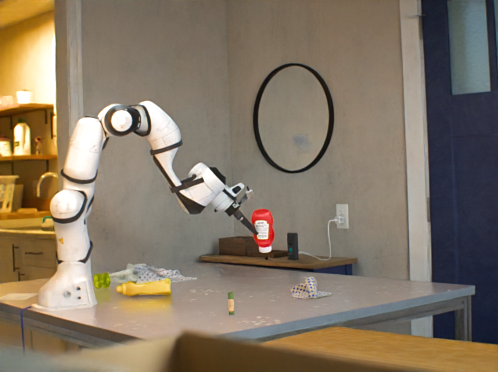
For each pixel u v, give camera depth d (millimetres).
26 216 5711
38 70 6077
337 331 2156
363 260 3879
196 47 4377
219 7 4486
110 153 4014
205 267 3923
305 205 4138
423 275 3610
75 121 3871
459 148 3484
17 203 6144
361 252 3886
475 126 3410
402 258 3713
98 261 3959
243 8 4414
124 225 4063
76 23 3875
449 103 3498
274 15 4245
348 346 1957
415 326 3650
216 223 4455
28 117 6212
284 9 4191
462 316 2912
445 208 3535
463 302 2907
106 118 2739
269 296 2888
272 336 2342
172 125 2858
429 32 3556
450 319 3533
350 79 3894
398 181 3714
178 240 4284
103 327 2359
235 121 4493
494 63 3330
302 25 4105
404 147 3682
